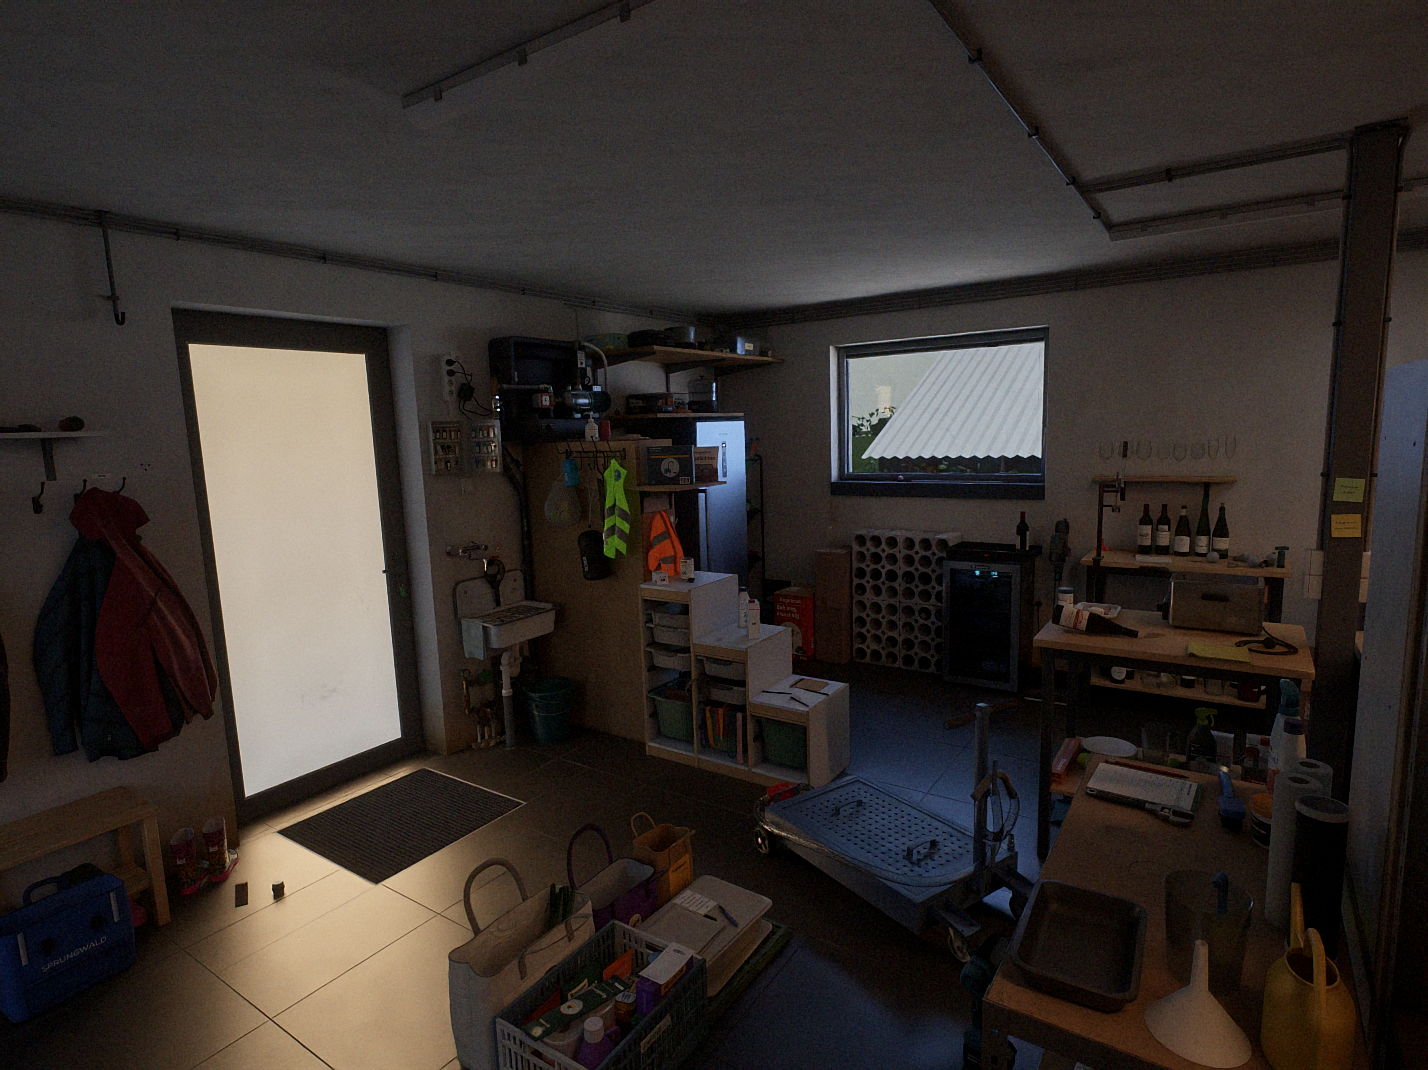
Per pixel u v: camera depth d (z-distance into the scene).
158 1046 2.266
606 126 2.211
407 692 4.252
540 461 4.504
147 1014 2.396
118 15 1.557
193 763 3.214
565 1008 2.004
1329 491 2.610
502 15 1.607
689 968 2.178
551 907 2.392
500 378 4.320
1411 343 3.933
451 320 4.139
